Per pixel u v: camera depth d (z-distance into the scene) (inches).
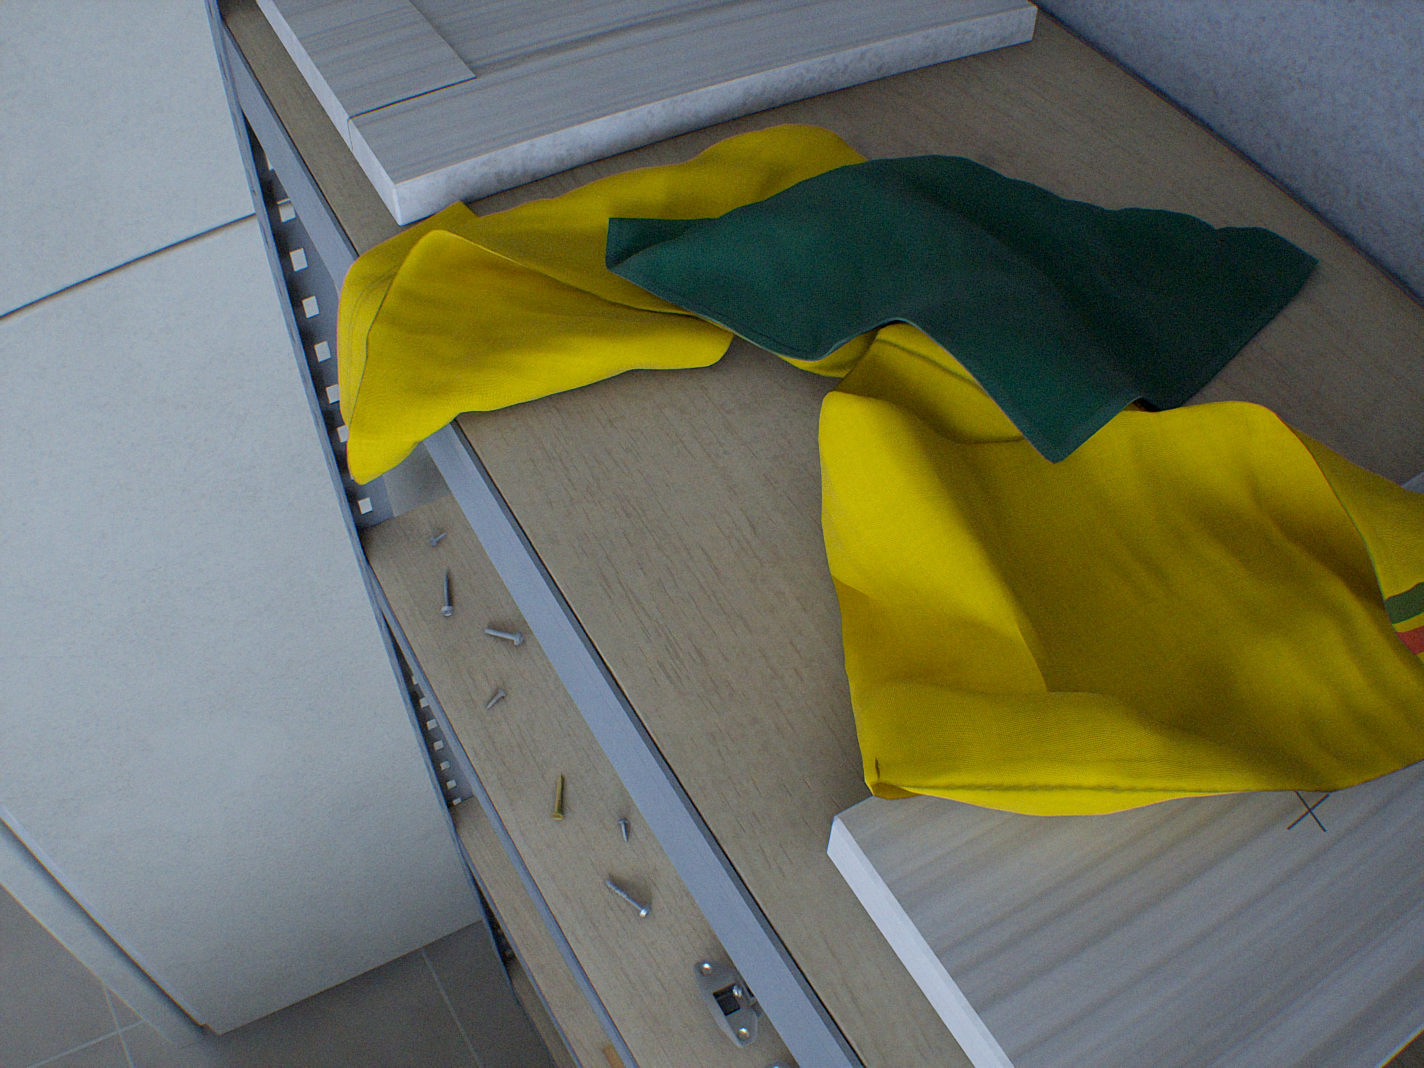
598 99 19.32
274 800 50.21
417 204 18.36
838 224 17.15
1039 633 12.48
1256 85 19.48
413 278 17.32
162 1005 57.30
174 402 34.53
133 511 36.39
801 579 14.51
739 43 20.44
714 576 14.53
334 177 19.39
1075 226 17.89
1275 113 19.38
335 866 56.07
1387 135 17.45
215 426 35.93
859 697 12.58
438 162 18.30
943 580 12.88
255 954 58.14
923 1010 11.39
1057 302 15.46
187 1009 59.72
